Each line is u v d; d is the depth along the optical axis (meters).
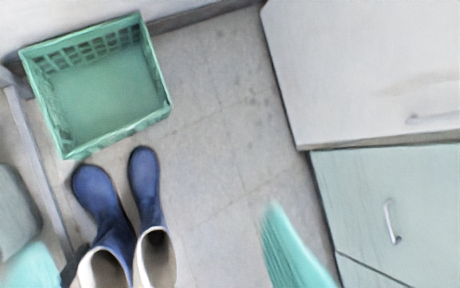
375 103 0.673
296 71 0.935
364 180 0.789
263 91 1.073
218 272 0.978
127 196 0.868
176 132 0.935
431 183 0.599
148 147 0.872
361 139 0.777
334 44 0.739
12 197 0.654
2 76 0.599
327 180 0.958
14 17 0.546
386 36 0.594
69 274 0.614
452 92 0.507
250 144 1.044
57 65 0.754
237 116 1.026
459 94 0.497
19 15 0.547
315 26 0.785
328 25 0.738
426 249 0.663
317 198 1.159
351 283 1.013
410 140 0.636
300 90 0.946
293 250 0.080
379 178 0.734
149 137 0.900
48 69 0.750
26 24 0.582
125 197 0.866
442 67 0.510
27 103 0.773
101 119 0.840
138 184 0.825
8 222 0.588
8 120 0.755
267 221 0.098
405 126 0.616
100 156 0.842
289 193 1.105
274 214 0.094
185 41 0.957
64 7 0.587
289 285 0.081
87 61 0.823
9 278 0.069
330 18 0.725
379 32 0.606
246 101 1.042
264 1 1.083
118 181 0.859
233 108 1.020
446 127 0.536
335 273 1.184
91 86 0.832
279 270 0.087
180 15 0.857
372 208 0.793
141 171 0.835
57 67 0.765
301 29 0.846
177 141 0.935
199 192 0.960
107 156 0.849
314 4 0.763
